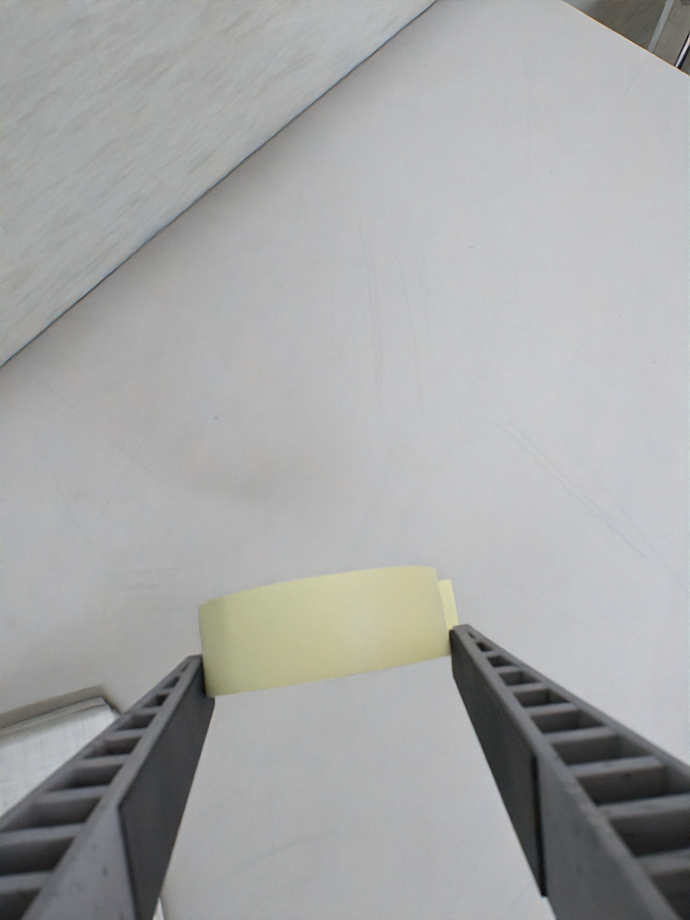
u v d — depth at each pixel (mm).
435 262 269
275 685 124
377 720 217
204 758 216
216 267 275
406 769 211
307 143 292
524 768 94
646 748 87
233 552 237
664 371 248
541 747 91
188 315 268
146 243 281
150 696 128
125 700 223
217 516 241
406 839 205
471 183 280
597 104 289
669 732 210
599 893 70
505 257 268
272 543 237
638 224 269
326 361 258
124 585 236
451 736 214
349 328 262
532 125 287
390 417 249
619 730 93
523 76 296
